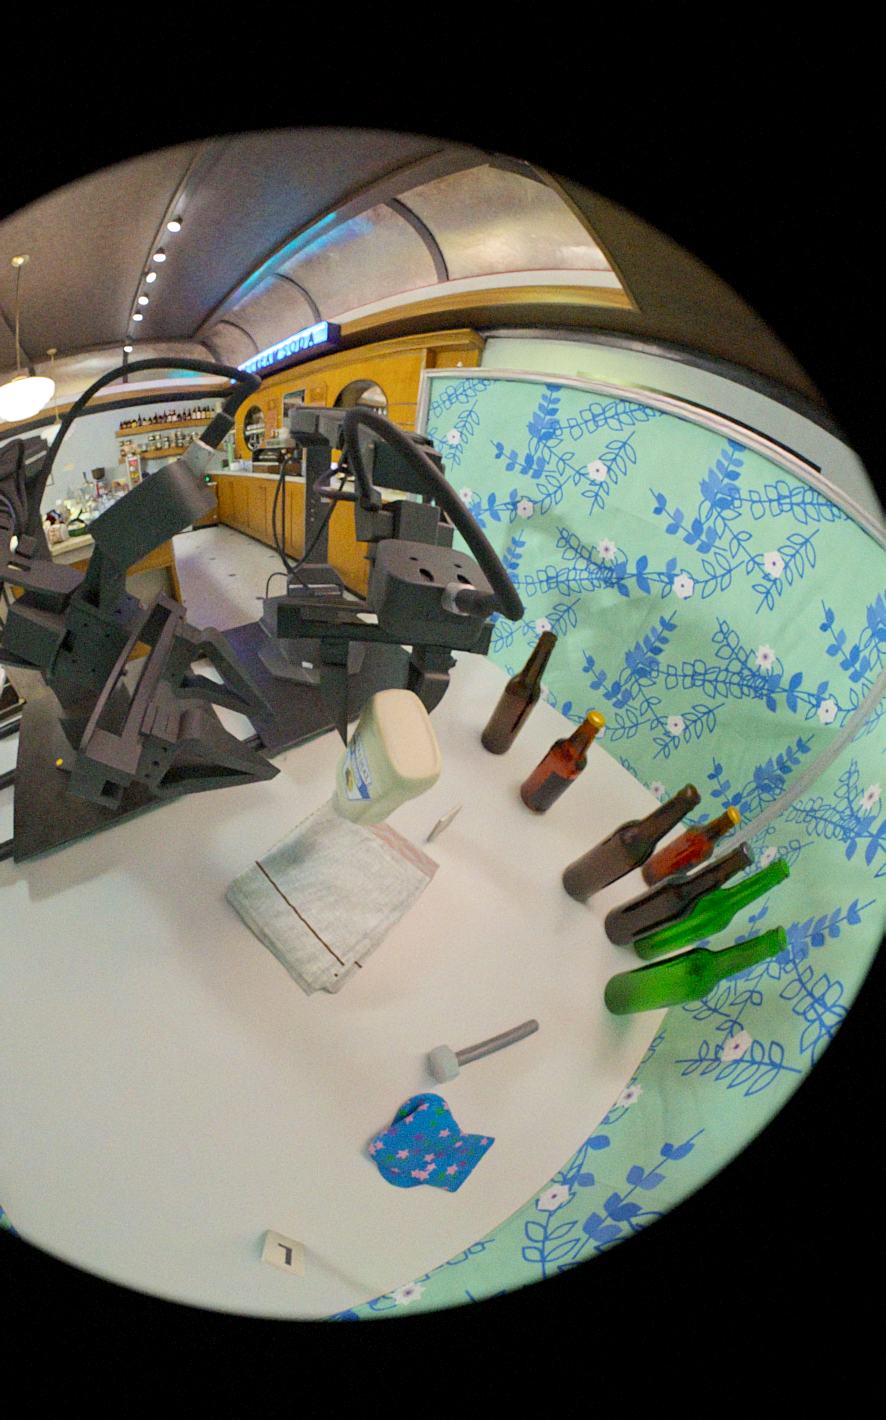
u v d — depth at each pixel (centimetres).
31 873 33.2
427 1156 13.6
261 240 71.7
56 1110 12.9
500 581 7.1
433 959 31.1
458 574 12.3
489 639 21.6
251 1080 21.0
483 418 47.0
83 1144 10.9
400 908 33.3
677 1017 17.2
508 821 44.3
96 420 304.4
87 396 9.0
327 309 152.9
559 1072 18.9
